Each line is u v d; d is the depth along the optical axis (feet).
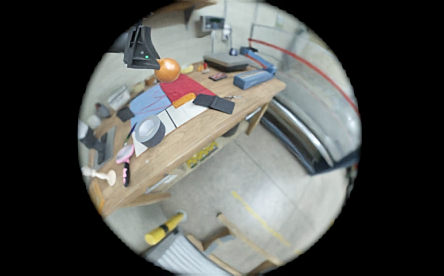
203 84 1.608
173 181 2.720
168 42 1.390
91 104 0.841
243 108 1.307
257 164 3.749
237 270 1.320
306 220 2.219
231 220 2.646
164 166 0.870
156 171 0.835
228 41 2.302
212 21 1.211
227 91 1.503
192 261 1.232
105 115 1.190
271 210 2.764
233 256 1.779
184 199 2.975
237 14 1.398
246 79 1.390
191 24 1.267
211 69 2.009
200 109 1.264
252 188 3.264
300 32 2.667
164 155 0.929
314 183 3.122
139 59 0.373
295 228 2.139
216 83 1.633
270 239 2.079
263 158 3.883
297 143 4.303
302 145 4.247
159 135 0.944
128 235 0.730
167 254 0.988
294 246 1.598
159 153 0.936
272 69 1.615
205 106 1.296
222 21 1.299
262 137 4.408
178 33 1.326
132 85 1.575
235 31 2.023
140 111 1.262
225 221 2.378
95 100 0.903
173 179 2.595
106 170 0.720
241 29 2.019
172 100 1.369
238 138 4.336
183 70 1.851
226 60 1.652
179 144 1.002
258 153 3.996
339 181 2.832
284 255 1.439
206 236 2.277
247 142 4.249
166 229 1.392
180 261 0.998
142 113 1.237
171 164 0.913
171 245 1.381
